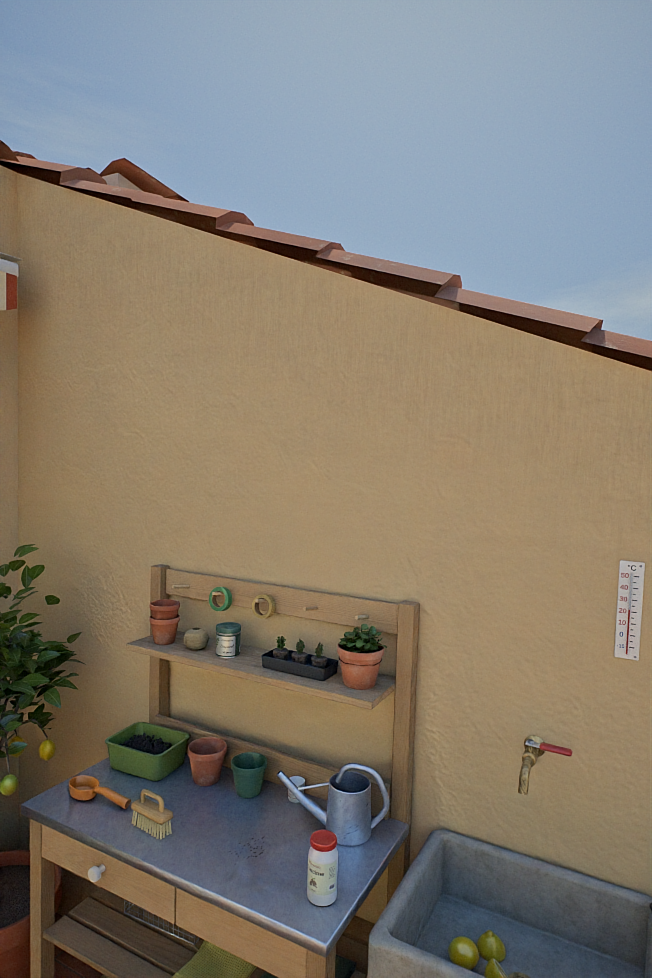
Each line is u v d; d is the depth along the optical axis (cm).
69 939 161.5
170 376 197.4
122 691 213.9
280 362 177.4
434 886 150.1
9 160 227.8
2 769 237.1
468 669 154.8
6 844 240.5
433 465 156.9
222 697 192.9
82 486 219.0
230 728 191.9
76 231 214.9
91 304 213.0
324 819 153.3
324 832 132.5
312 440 173.5
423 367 157.0
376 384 163.4
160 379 199.4
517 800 150.4
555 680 145.0
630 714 137.6
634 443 134.9
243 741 181.5
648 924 130.5
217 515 190.7
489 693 152.6
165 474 200.2
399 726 158.7
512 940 142.0
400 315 159.4
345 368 167.6
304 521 175.9
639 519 135.1
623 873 139.7
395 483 162.1
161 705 199.8
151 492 203.4
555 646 144.6
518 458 146.8
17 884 206.3
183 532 197.6
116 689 215.3
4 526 232.1
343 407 168.4
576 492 141.0
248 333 182.3
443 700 158.3
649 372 132.9
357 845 149.0
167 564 201.4
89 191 236.9
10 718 189.3
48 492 227.9
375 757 168.3
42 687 198.3
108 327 209.5
